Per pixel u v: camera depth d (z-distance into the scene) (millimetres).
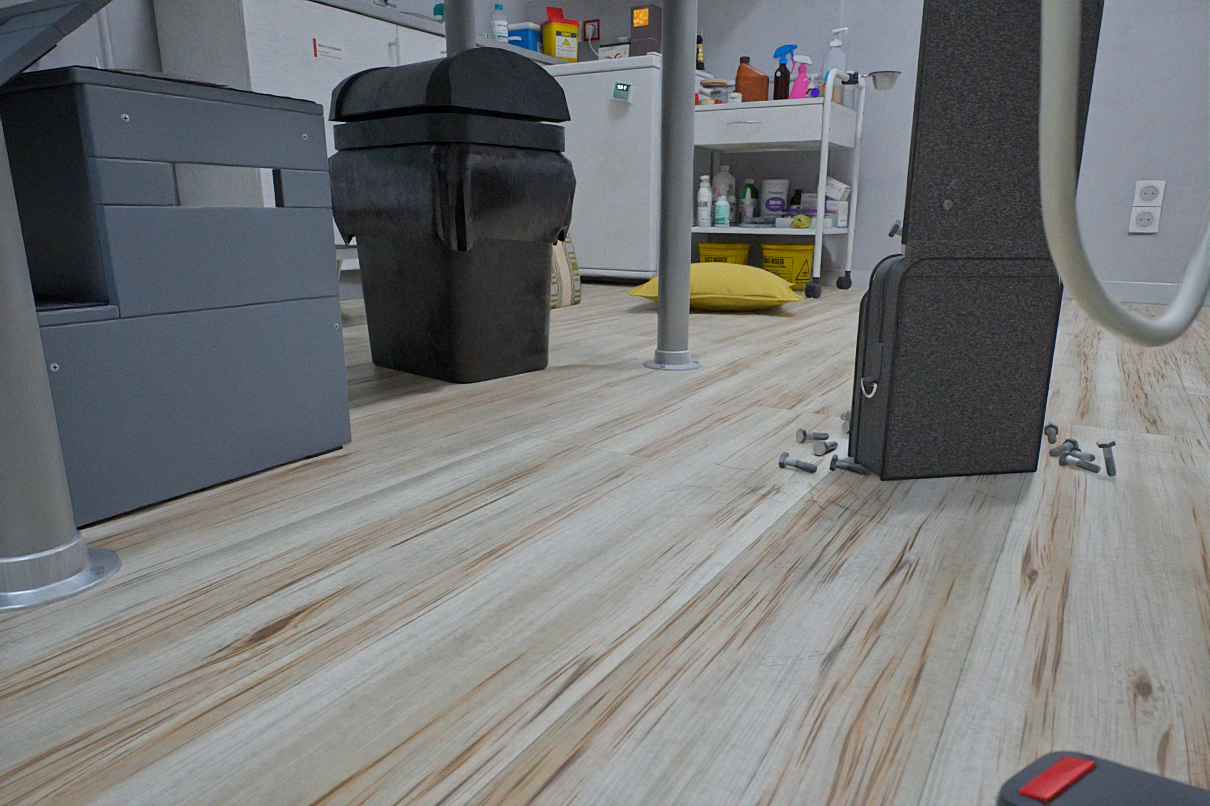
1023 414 875
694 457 940
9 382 557
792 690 481
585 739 435
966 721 453
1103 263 2732
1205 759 423
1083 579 633
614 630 548
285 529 716
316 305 900
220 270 793
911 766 416
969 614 575
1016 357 854
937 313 823
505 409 1161
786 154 3204
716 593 603
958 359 840
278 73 2191
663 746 429
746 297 2244
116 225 702
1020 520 755
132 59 2248
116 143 693
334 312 923
